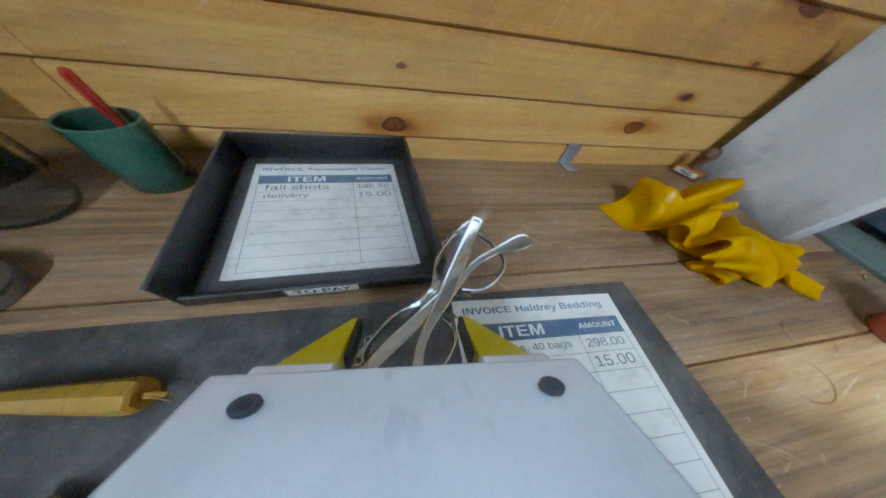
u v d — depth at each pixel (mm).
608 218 450
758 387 286
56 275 261
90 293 254
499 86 396
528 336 287
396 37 323
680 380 279
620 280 361
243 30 297
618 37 359
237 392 58
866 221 552
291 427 51
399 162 465
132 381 192
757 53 407
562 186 496
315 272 295
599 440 51
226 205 345
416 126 438
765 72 443
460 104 414
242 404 53
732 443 246
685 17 348
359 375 65
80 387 188
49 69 303
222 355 235
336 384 62
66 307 243
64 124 281
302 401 57
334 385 61
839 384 302
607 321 314
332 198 378
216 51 310
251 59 322
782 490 227
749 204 514
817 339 341
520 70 379
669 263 402
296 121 401
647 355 292
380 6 295
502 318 297
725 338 322
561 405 59
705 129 538
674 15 344
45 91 322
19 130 357
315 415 54
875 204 389
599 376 269
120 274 270
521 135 485
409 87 379
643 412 252
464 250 138
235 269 284
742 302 365
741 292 378
